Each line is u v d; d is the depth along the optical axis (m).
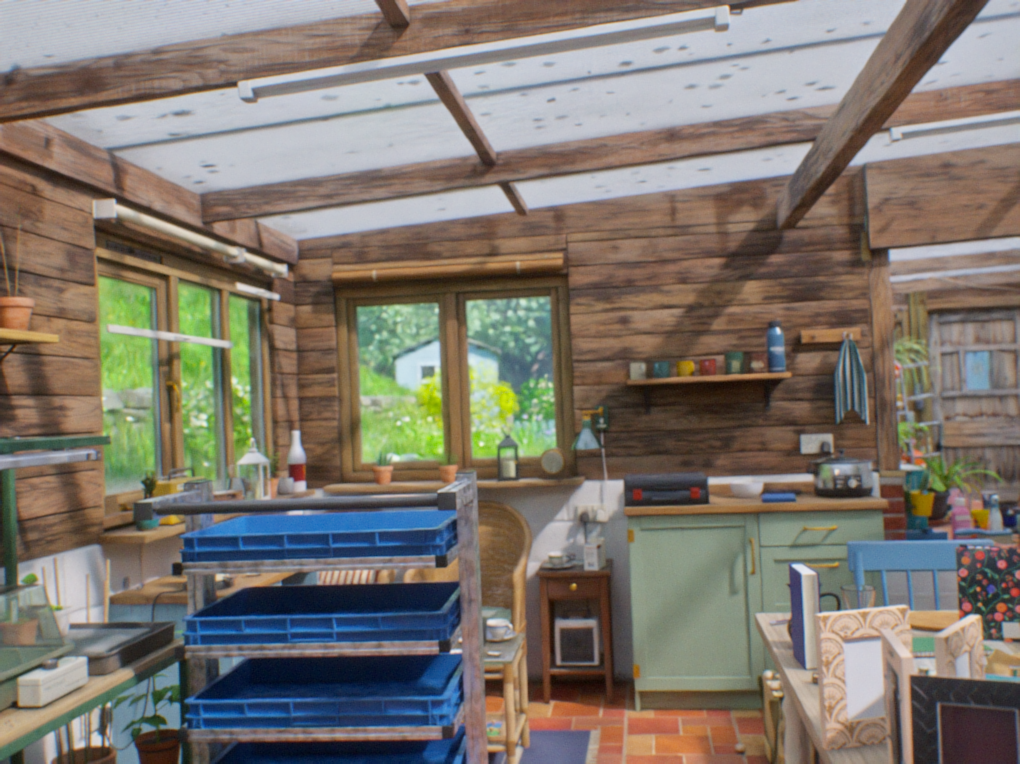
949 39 2.227
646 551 4.302
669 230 4.795
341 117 3.178
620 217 4.825
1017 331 7.748
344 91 2.939
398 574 4.938
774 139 3.635
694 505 4.272
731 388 4.743
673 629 4.281
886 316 4.655
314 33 2.412
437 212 4.763
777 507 4.203
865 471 4.317
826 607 4.192
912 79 2.502
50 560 2.884
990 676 1.774
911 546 2.773
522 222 4.888
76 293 3.079
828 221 4.698
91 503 3.111
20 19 2.241
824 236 4.699
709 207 4.771
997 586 2.300
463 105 3.084
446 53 2.370
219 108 2.972
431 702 2.153
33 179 2.885
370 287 5.014
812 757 3.469
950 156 4.592
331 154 3.586
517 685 4.240
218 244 3.985
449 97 2.946
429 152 3.697
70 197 3.070
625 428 4.805
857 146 3.160
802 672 2.112
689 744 3.868
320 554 2.182
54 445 2.382
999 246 5.646
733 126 3.655
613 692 4.605
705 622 4.264
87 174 3.115
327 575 4.700
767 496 4.326
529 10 2.343
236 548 2.199
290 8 2.334
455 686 2.286
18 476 2.756
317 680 2.558
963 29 2.169
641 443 4.794
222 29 2.411
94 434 3.147
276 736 2.163
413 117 3.257
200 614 2.276
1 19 2.231
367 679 2.546
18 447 2.245
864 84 2.824
